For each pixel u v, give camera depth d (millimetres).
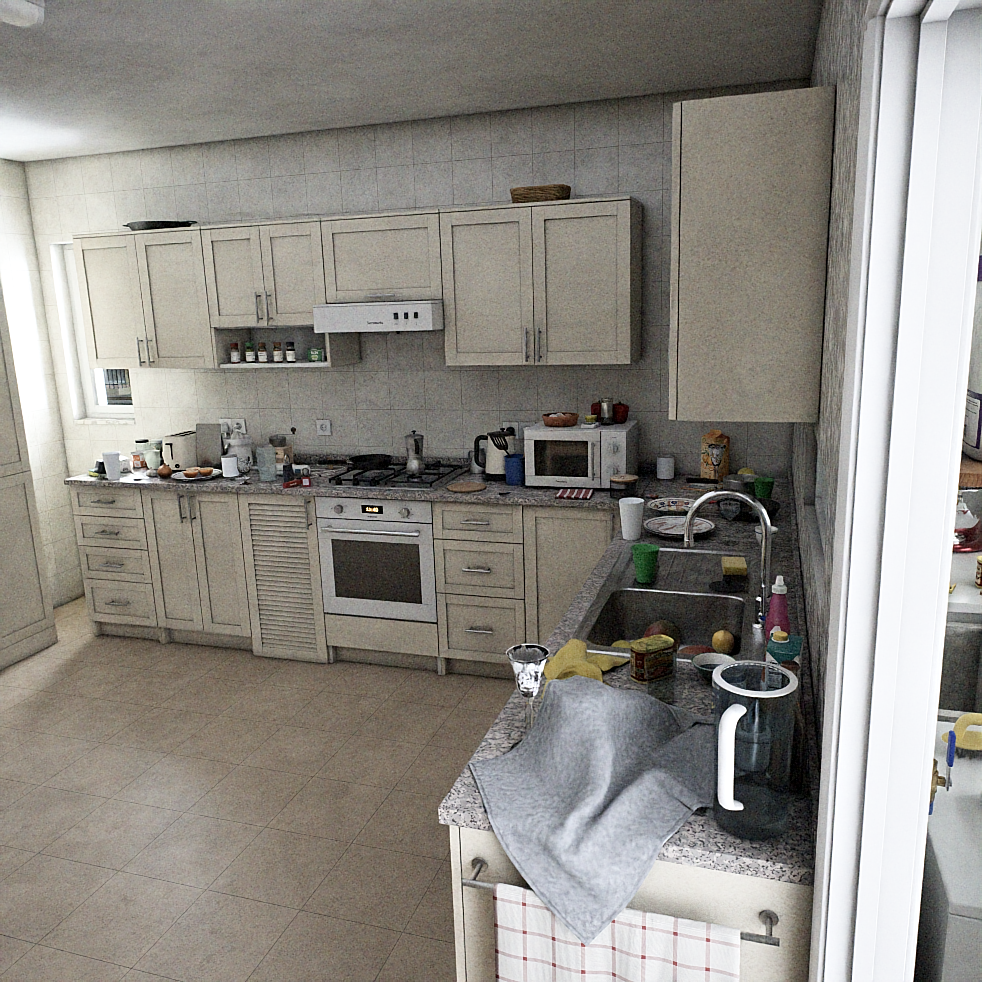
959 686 2308
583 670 1855
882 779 1118
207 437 4558
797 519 2961
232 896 2589
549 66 3231
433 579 3949
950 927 1266
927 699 1088
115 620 4619
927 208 959
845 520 1078
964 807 1487
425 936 2398
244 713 3757
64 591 5255
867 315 1012
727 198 1862
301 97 3576
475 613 3930
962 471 1126
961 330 990
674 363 1977
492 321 3861
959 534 2749
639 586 2515
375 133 4172
